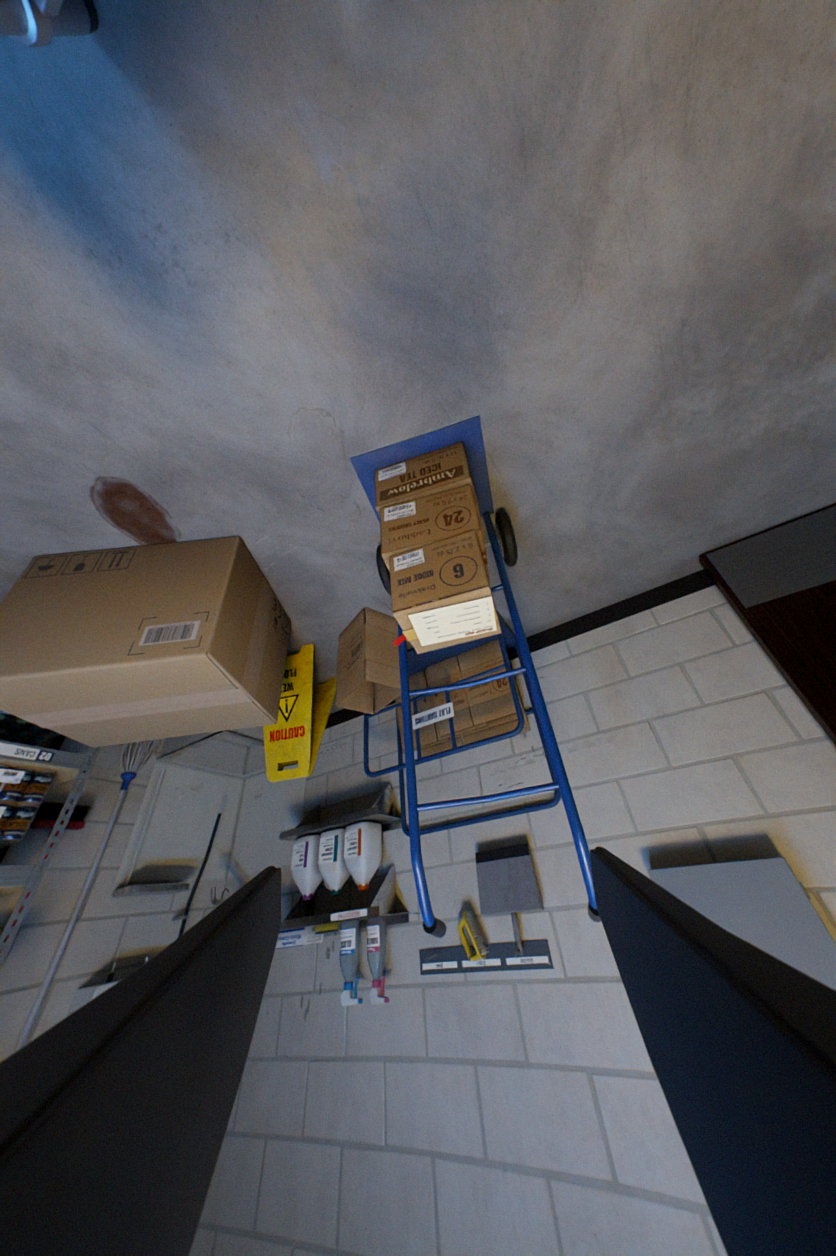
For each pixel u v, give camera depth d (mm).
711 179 844
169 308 908
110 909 1985
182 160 759
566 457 1283
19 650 1163
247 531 1398
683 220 881
